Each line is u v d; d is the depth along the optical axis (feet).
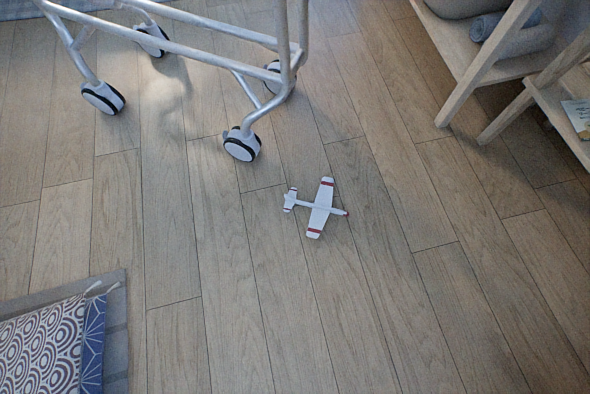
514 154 2.909
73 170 2.858
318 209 2.635
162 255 2.529
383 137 2.992
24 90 3.244
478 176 2.815
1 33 3.575
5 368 1.795
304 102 3.173
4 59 3.416
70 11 2.391
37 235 2.605
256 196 2.741
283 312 2.346
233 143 2.588
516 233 2.593
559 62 2.032
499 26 2.035
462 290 2.406
